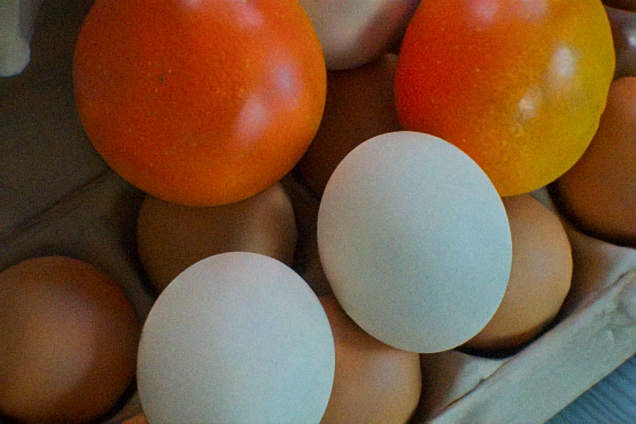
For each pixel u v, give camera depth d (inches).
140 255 16.97
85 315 15.83
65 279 15.97
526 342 18.13
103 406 16.36
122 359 16.16
